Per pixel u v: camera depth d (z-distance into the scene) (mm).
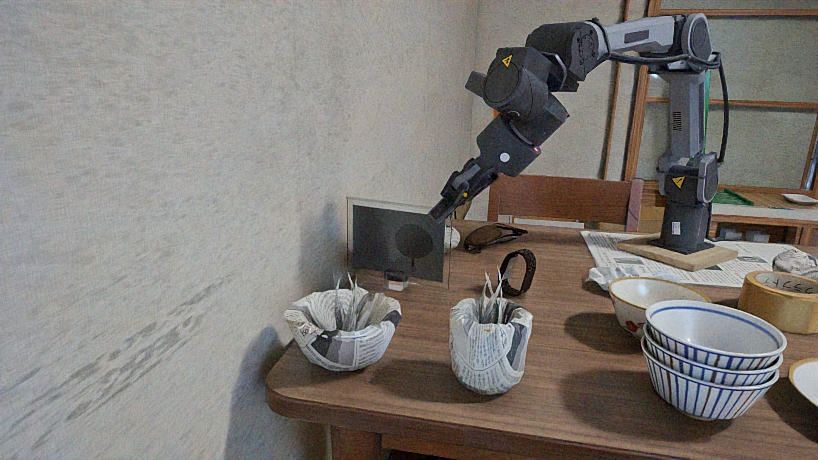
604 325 704
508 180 1419
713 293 825
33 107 304
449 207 731
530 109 609
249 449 606
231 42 501
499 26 2726
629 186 1348
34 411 322
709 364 464
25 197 304
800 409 531
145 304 412
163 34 407
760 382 467
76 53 330
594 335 675
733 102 2571
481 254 980
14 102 293
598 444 470
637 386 563
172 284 443
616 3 2593
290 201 661
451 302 763
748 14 2459
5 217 293
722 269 929
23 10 293
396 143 1195
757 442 479
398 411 509
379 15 978
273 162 606
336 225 839
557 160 2851
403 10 1157
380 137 1056
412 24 1256
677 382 483
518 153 656
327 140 769
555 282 852
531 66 594
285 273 664
